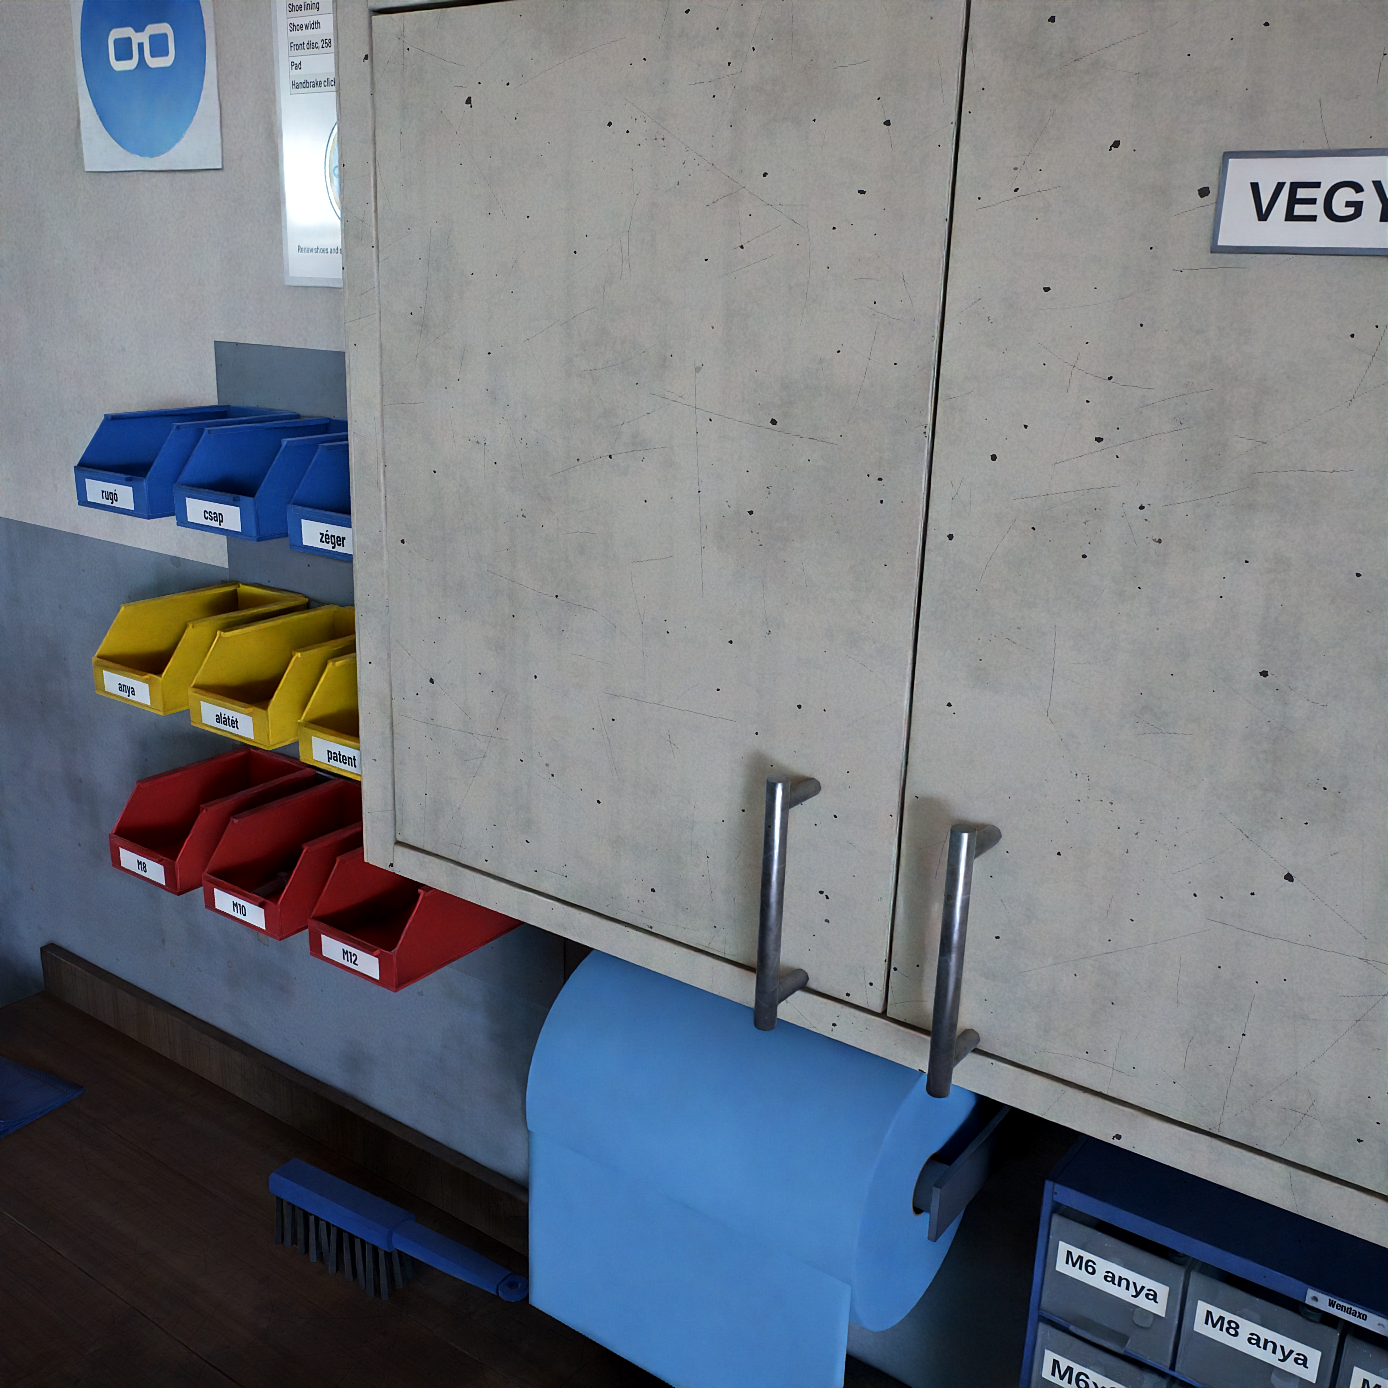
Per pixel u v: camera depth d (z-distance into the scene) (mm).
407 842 919
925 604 660
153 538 1441
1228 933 609
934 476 643
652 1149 894
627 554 758
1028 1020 676
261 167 1225
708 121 671
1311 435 546
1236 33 530
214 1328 1209
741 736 740
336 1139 1451
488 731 852
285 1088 1486
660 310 711
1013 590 632
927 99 606
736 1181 858
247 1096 1534
